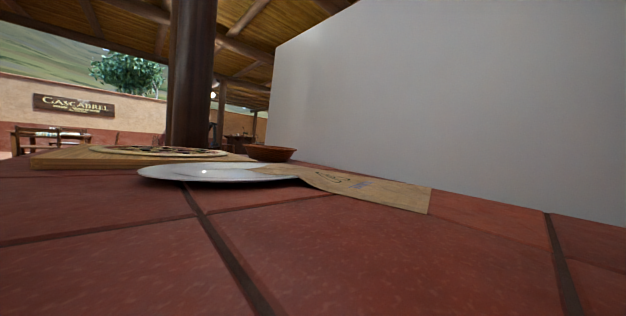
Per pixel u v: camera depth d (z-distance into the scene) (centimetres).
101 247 12.2
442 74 50.4
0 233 12.7
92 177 28.1
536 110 38.6
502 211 30.0
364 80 67.3
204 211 19.8
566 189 35.8
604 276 14.2
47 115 470.2
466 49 46.8
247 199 24.5
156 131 609.2
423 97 53.6
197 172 35.3
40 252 11.2
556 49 36.8
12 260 10.4
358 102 69.0
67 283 9.3
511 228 22.7
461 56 47.5
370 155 65.2
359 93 68.7
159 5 201.4
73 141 504.6
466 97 46.7
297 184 36.0
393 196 33.0
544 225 24.9
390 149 60.2
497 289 11.7
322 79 82.3
